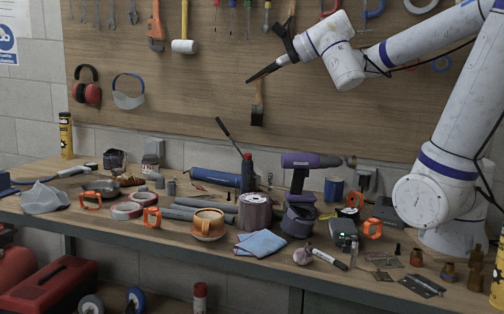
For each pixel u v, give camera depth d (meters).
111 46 2.004
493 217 1.630
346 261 1.253
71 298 2.039
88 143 2.204
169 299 2.193
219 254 1.254
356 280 1.156
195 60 1.875
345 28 1.386
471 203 1.218
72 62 2.098
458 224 1.294
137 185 1.800
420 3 1.534
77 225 1.411
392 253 1.319
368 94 1.659
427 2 1.526
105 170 1.989
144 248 1.337
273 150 1.867
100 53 2.033
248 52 1.785
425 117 1.609
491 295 1.088
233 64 1.819
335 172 1.794
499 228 1.632
